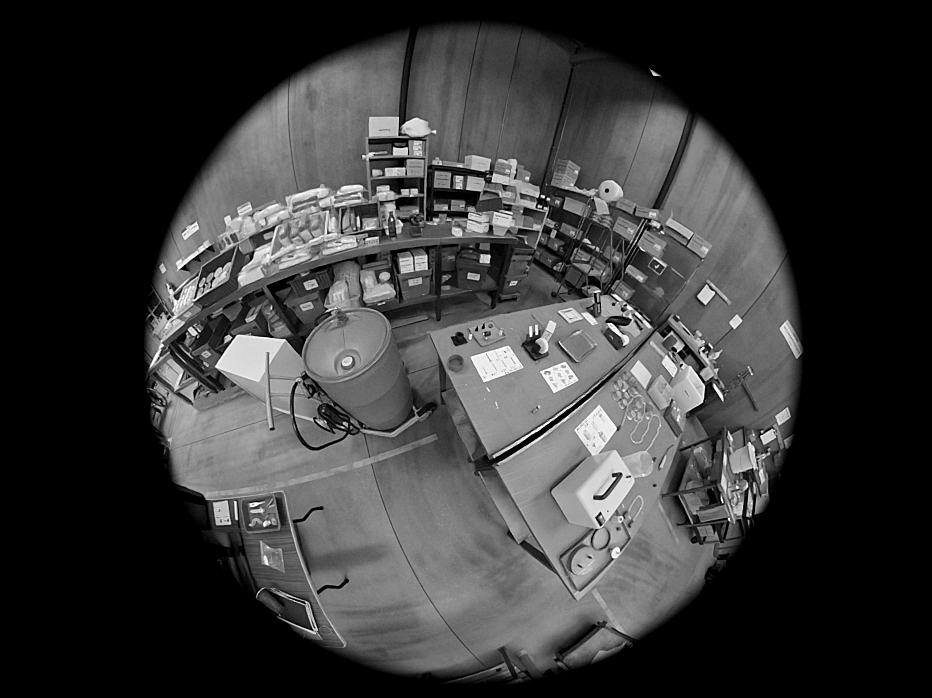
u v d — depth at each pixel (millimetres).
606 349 1063
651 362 1078
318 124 857
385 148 1728
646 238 1725
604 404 779
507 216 1524
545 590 619
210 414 745
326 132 1038
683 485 897
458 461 1266
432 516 973
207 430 631
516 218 2582
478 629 394
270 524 273
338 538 701
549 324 978
